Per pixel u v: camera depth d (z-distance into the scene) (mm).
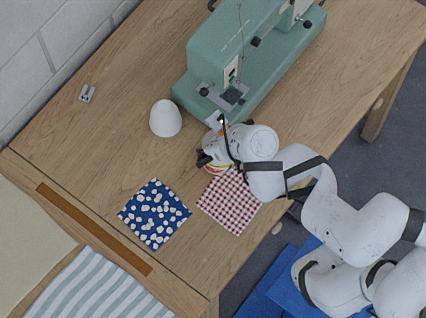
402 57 2084
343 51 2095
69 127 2050
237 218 1960
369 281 1607
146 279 1922
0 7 1671
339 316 1653
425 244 1477
